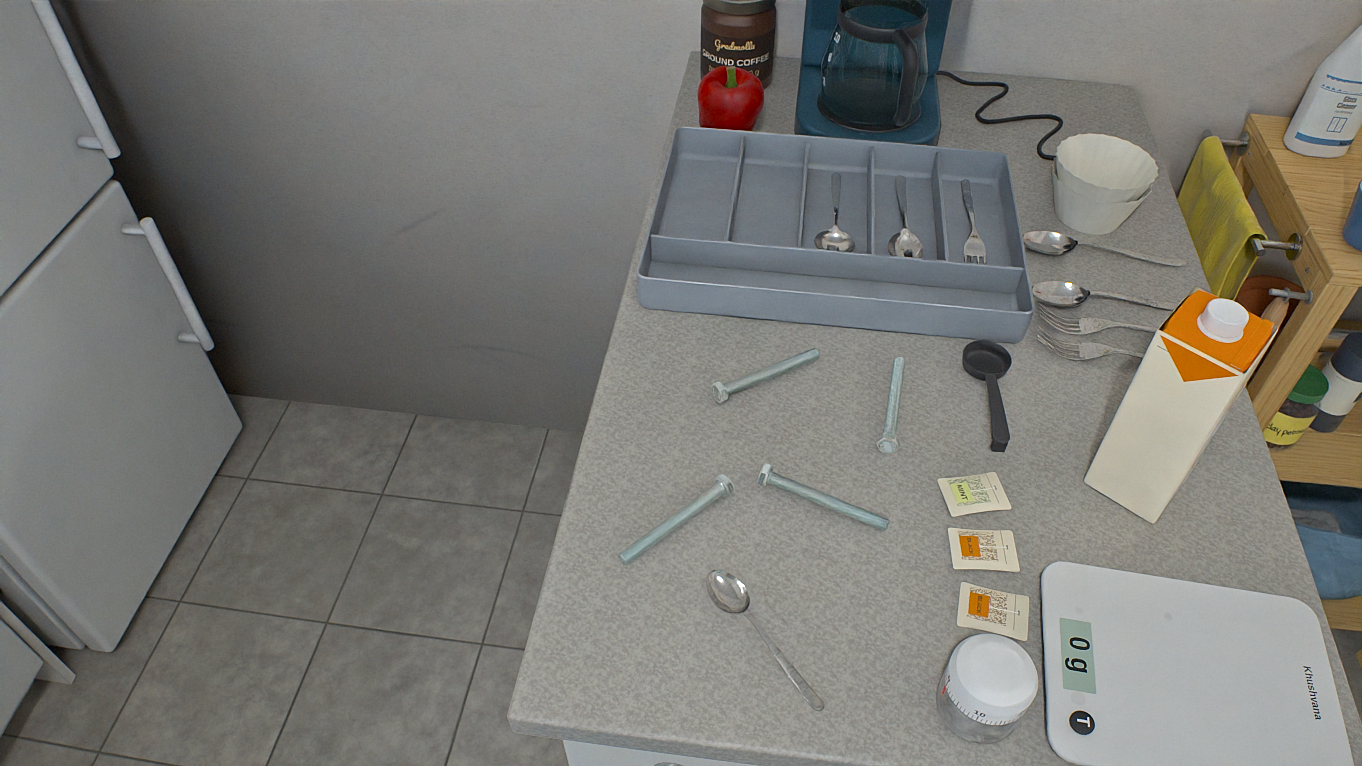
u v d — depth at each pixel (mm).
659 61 1399
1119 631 717
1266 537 797
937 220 1067
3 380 1339
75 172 1440
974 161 1130
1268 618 724
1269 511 816
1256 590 762
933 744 675
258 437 2042
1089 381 923
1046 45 1301
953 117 1254
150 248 1641
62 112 1398
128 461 1638
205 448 1870
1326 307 1108
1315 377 1296
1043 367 936
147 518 1706
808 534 799
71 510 1506
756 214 1097
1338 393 1324
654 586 764
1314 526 1657
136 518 1674
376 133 1557
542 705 695
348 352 1969
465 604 1767
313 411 2094
